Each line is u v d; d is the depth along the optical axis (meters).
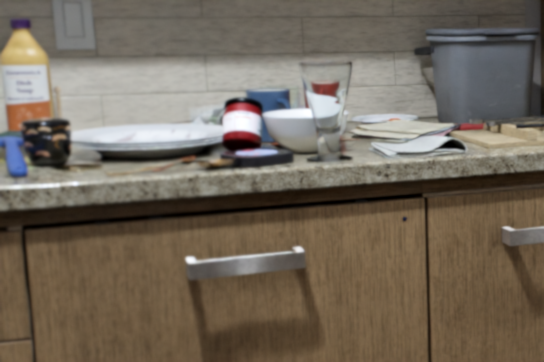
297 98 2.208
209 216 1.608
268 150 1.715
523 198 1.812
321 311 1.701
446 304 1.786
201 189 1.581
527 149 1.821
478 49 2.165
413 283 1.756
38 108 1.990
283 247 1.659
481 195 1.780
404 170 1.702
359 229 1.704
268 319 1.668
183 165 1.672
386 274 1.734
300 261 1.638
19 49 1.971
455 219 1.768
